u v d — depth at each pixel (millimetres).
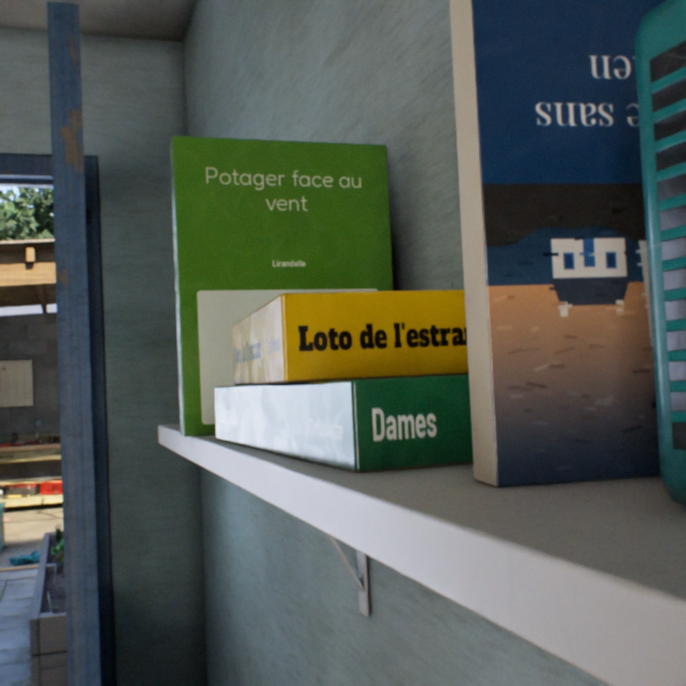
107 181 2088
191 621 2090
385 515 279
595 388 306
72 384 1114
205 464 648
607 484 295
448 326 449
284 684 1308
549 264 305
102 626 2028
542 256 305
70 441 1110
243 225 728
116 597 2041
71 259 1122
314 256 746
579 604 173
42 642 3938
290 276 738
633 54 315
